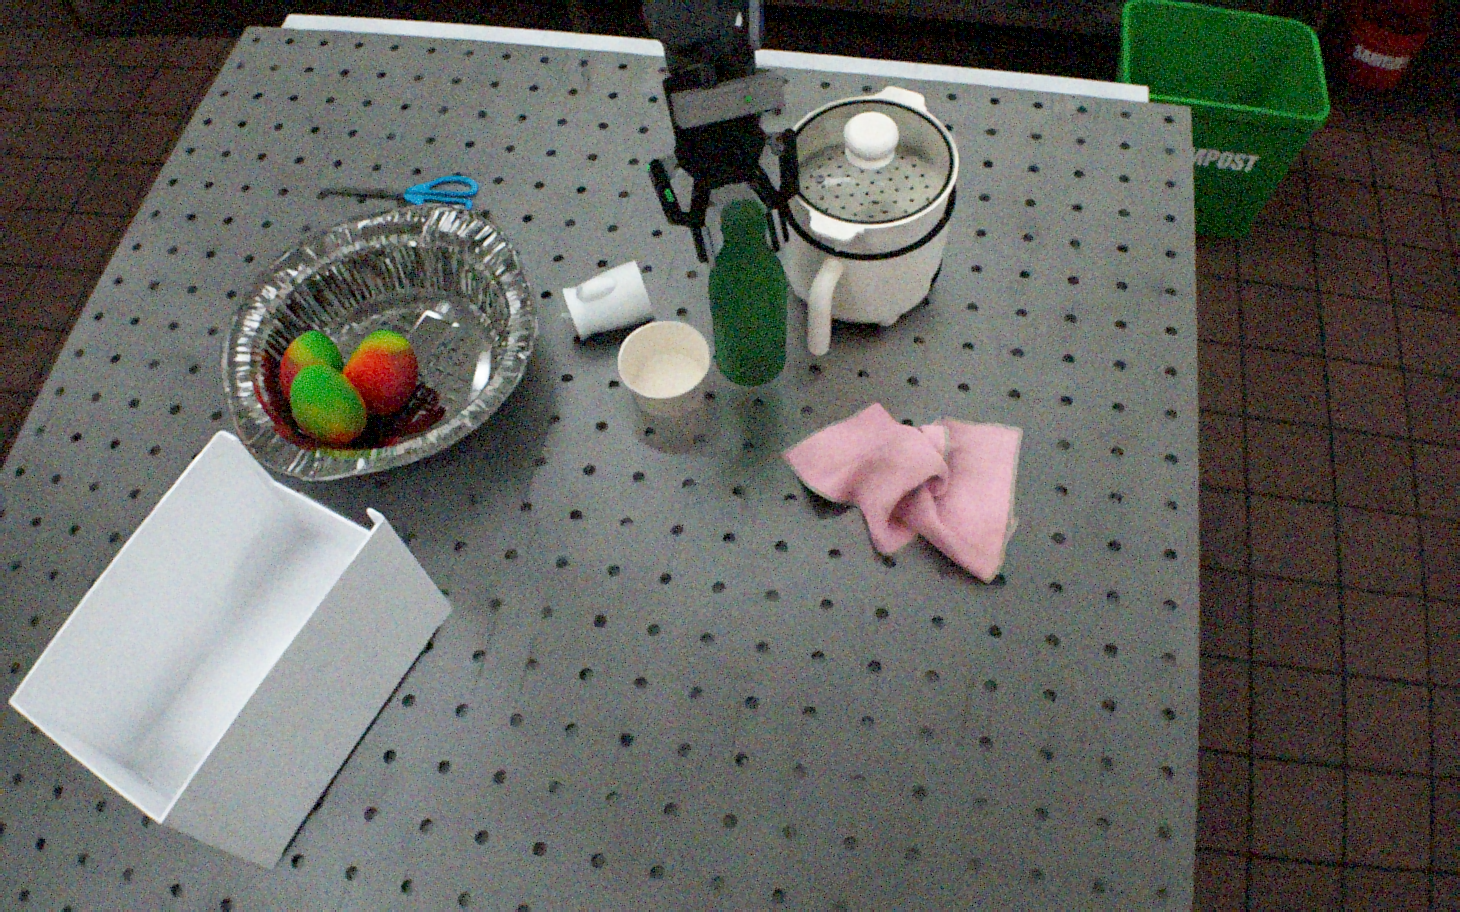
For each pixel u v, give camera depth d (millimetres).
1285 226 2250
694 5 896
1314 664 1804
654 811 966
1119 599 1034
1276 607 1858
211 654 1050
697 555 1082
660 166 982
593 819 966
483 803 978
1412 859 1632
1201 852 1674
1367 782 1702
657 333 1166
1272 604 1861
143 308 1277
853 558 1070
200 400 1208
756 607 1052
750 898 926
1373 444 1995
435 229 1213
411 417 1178
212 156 1392
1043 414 1136
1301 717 1763
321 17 1515
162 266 1307
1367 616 1837
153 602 952
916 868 930
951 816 949
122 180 2521
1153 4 2057
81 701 913
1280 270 2197
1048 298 1206
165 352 1243
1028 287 1215
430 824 983
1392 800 1683
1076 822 939
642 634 1045
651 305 1234
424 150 1371
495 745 1003
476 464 1147
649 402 1133
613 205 1309
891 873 929
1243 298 2168
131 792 823
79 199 2503
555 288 1253
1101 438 1118
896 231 1049
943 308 1208
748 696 1010
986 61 2528
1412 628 1820
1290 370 2082
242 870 959
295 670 870
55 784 1004
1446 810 1664
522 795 979
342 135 1393
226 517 997
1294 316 2141
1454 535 1895
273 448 1088
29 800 996
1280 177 2057
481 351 1215
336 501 1136
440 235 1213
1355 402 2040
